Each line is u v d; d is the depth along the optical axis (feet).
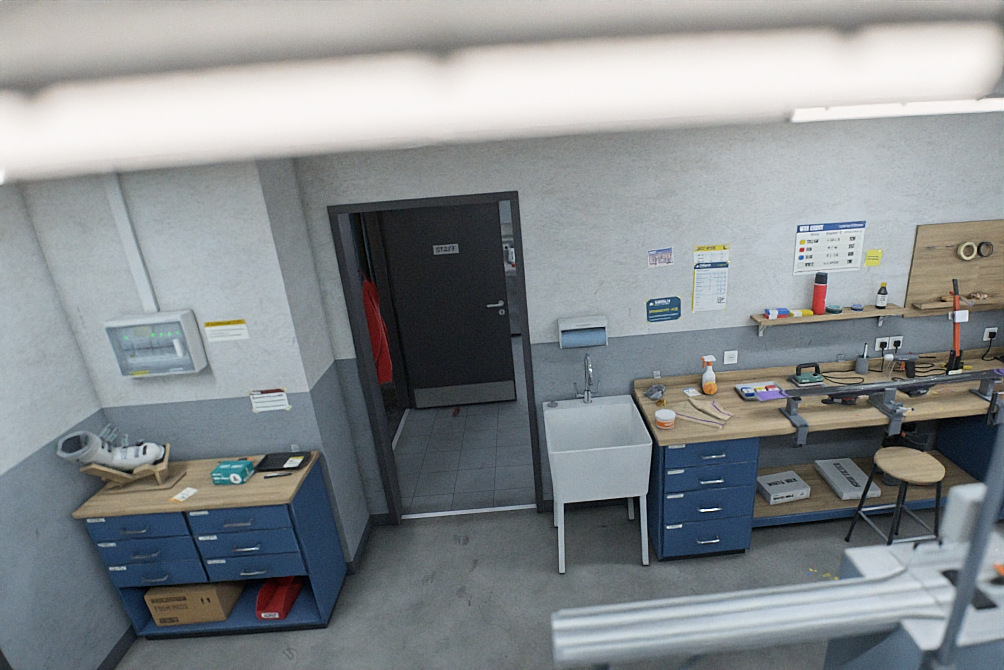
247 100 1.275
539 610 9.428
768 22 1.265
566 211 9.762
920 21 1.279
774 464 11.878
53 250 8.126
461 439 15.245
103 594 8.683
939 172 9.849
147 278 8.282
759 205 9.897
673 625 5.533
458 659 8.599
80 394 8.628
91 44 1.051
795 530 10.824
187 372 8.540
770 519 10.187
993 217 10.198
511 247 22.901
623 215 9.838
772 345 10.880
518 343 22.247
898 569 5.901
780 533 10.780
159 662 8.818
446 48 1.251
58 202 7.892
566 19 1.202
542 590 9.857
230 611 9.451
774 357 10.974
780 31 1.273
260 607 9.343
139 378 8.914
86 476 8.594
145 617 9.282
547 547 10.920
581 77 1.298
